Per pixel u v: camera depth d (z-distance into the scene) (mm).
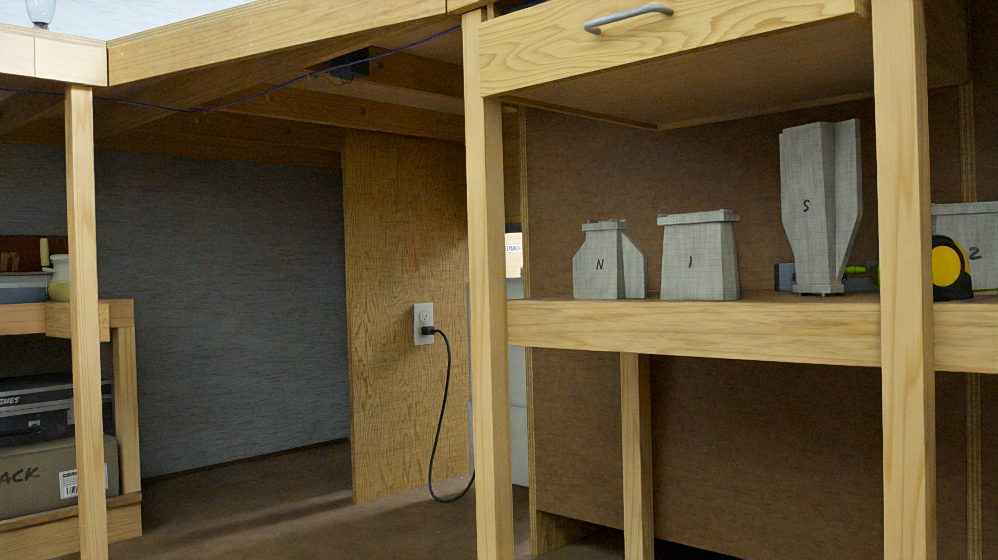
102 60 1499
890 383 761
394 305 2165
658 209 1431
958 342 755
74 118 1480
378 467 2117
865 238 1188
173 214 2392
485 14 1126
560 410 1596
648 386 1417
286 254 2674
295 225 2701
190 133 2051
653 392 1448
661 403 1437
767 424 1301
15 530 1651
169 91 1749
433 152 2276
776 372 1289
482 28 1094
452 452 2313
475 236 1137
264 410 2605
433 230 2272
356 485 2064
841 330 830
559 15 1003
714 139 1353
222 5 2492
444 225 2303
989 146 1073
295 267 2699
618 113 1283
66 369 2165
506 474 1144
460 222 2350
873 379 1185
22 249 2001
